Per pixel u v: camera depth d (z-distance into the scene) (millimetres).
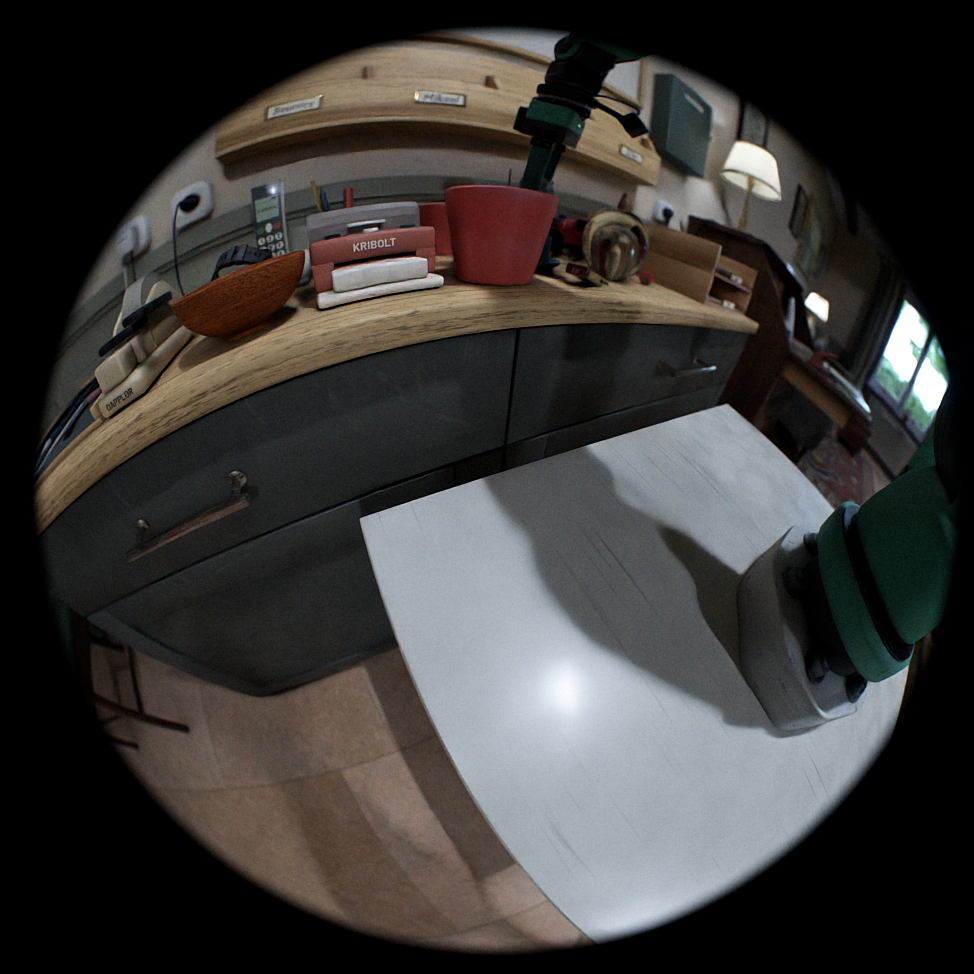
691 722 129
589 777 113
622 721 135
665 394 487
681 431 326
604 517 233
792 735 104
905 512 60
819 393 570
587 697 146
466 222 198
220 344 165
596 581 196
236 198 225
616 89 250
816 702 86
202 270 280
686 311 335
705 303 413
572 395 363
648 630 173
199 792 270
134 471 129
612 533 223
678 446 305
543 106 133
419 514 223
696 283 402
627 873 64
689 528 230
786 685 110
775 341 634
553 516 230
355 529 328
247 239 300
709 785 97
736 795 86
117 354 83
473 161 389
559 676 154
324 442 236
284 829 314
